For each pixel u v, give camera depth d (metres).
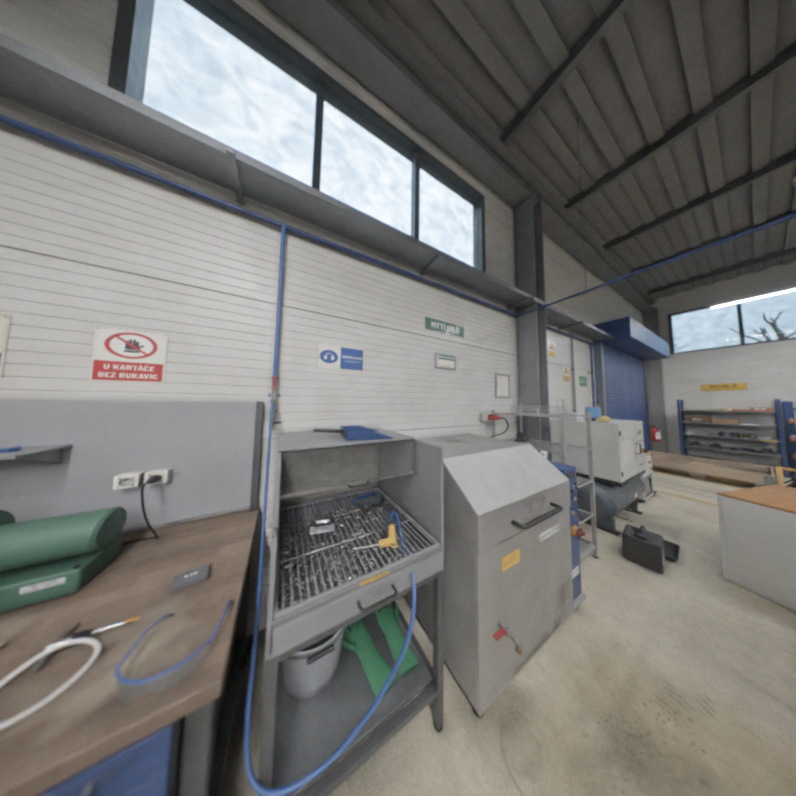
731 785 0.637
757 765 0.673
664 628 1.083
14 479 0.676
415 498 0.947
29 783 0.283
